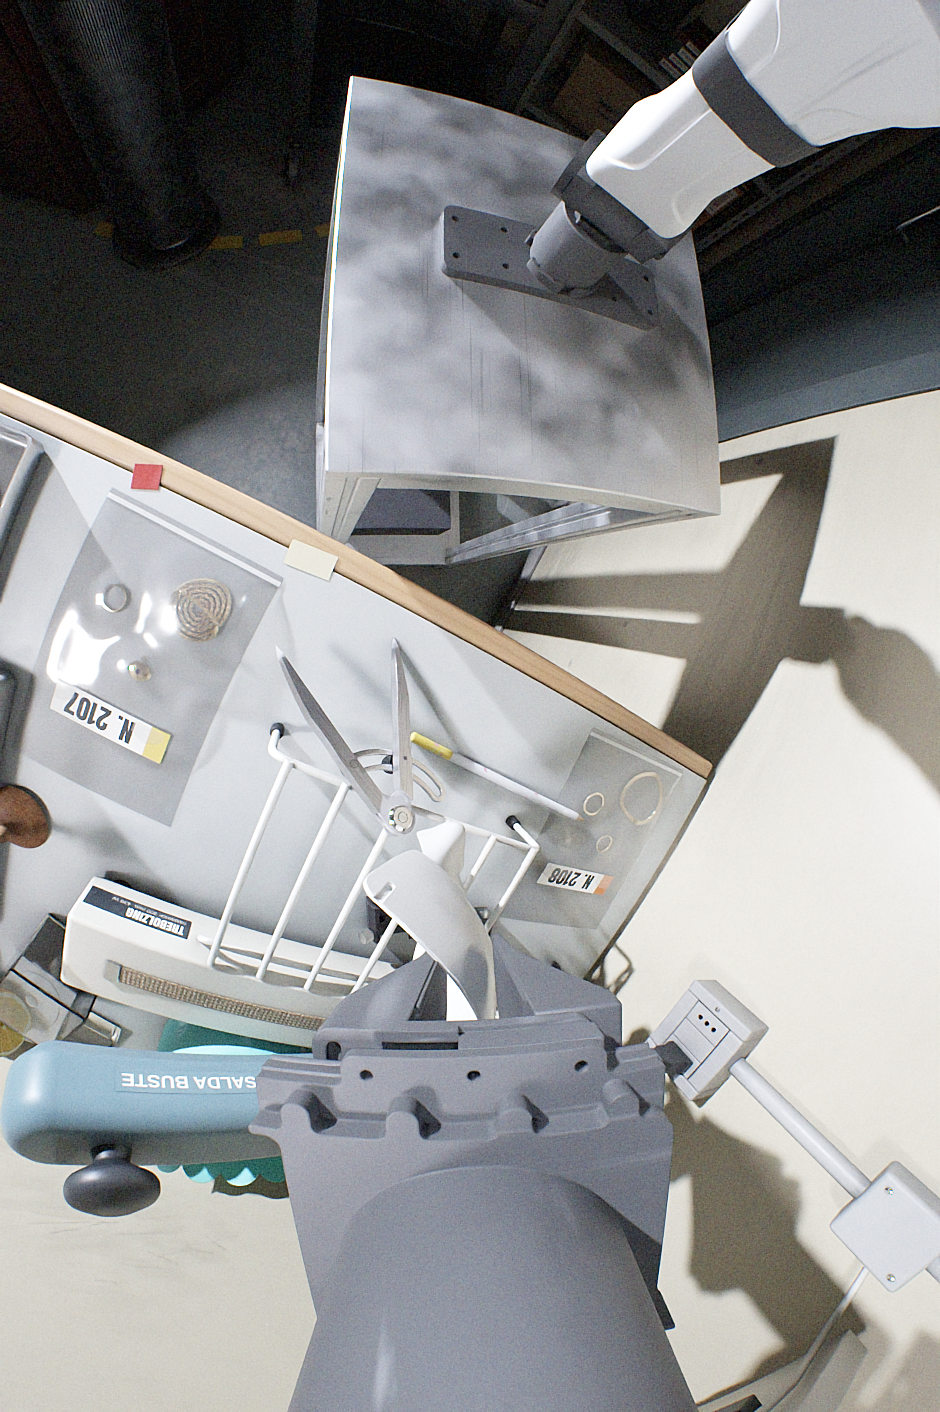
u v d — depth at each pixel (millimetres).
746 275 917
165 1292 159
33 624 240
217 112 581
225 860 331
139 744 287
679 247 286
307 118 549
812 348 731
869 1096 208
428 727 363
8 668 239
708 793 503
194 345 842
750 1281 173
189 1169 264
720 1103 306
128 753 286
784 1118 240
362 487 306
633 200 140
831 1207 174
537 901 449
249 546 286
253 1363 133
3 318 606
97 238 629
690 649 623
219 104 570
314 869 359
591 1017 85
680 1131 317
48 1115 118
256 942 330
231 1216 257
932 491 335
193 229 684
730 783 481
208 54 399
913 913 253
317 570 306
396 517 917
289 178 707
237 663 302
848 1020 257
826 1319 114
